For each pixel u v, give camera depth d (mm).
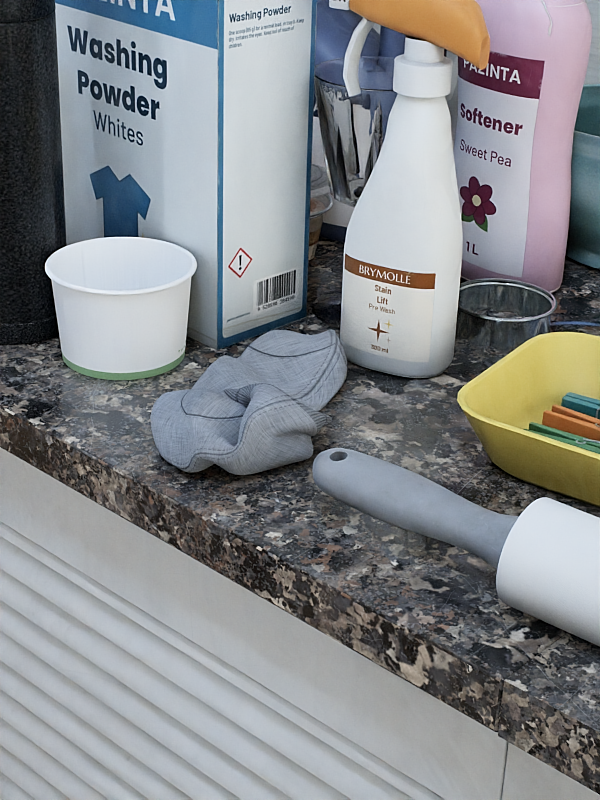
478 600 658
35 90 827
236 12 808
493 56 926
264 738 782
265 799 803
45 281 880
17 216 853
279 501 732
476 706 623
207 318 889
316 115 1034
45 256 873
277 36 836
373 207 826
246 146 849
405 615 646
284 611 729
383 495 678
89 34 891
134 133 887
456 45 777
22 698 962
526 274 971
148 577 806
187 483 745
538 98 919
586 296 988
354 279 852
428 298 836
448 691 633
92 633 883
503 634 636
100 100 903
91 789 947
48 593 894
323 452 710
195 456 734
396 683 687
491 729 622
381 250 833
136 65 866
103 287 903
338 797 761
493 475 762
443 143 812
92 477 776
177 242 889
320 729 745
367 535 705
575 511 634
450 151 822
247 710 789
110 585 836
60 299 841
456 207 832
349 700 716
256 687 773
